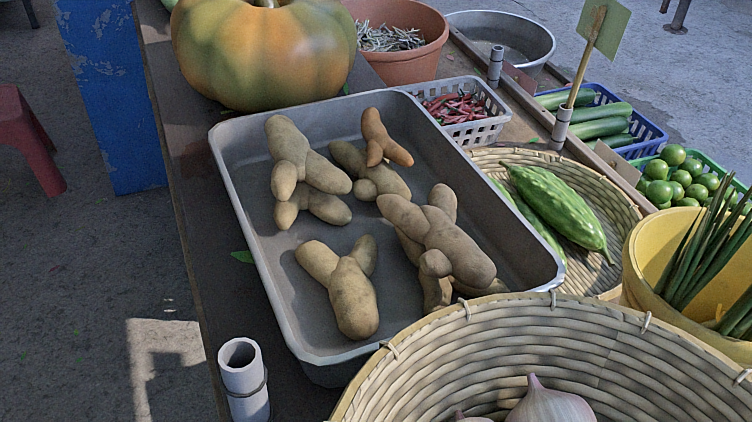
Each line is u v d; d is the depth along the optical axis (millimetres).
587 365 345
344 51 593
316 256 434
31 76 2376
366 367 300
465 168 486
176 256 1656
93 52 1547
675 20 2794
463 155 488
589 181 852
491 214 462
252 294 432
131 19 1531
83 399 1323
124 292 1555
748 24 2896
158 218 1770
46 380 1357
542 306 336
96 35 1524
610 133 1230
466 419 314
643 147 1220
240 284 439
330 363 338
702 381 314
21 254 1649
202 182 527
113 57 1574
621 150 1199
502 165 827
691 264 388
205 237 475
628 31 2807
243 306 424
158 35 740
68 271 1606
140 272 1609
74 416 1293
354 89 652
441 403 338
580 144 931
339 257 441
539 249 416
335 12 601
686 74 2505
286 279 438
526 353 348
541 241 415
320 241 469
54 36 2642
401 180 488
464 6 2985
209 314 418
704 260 391
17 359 1397
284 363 389
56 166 1845
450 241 391
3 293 1544
